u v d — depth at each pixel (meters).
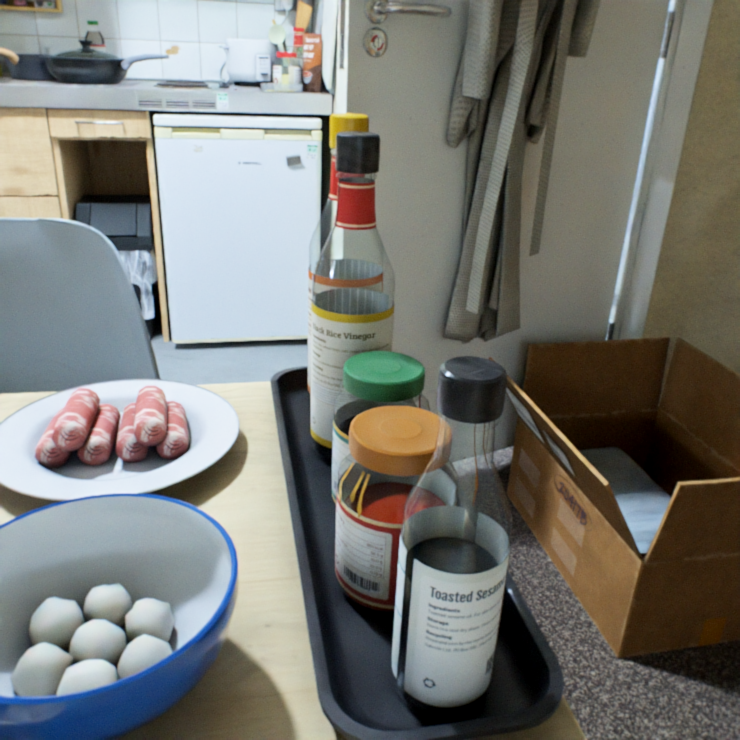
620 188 1.750
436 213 1.519
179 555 0.419
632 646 1.351
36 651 0.350
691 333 1.926
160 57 2.373
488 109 1.457
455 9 1.361
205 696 0.367
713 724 1.226
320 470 0.565
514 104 1.330
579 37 1.384
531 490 1.699
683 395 1.735
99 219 2.535
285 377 0.688
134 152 2.923
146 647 0.355
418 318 1.605
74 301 1.143
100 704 0.292
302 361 2.599
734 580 1.332
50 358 1.191
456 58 1.402
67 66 2.377
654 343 1.764
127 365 1.184
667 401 1.796
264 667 0.386
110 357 1.186
